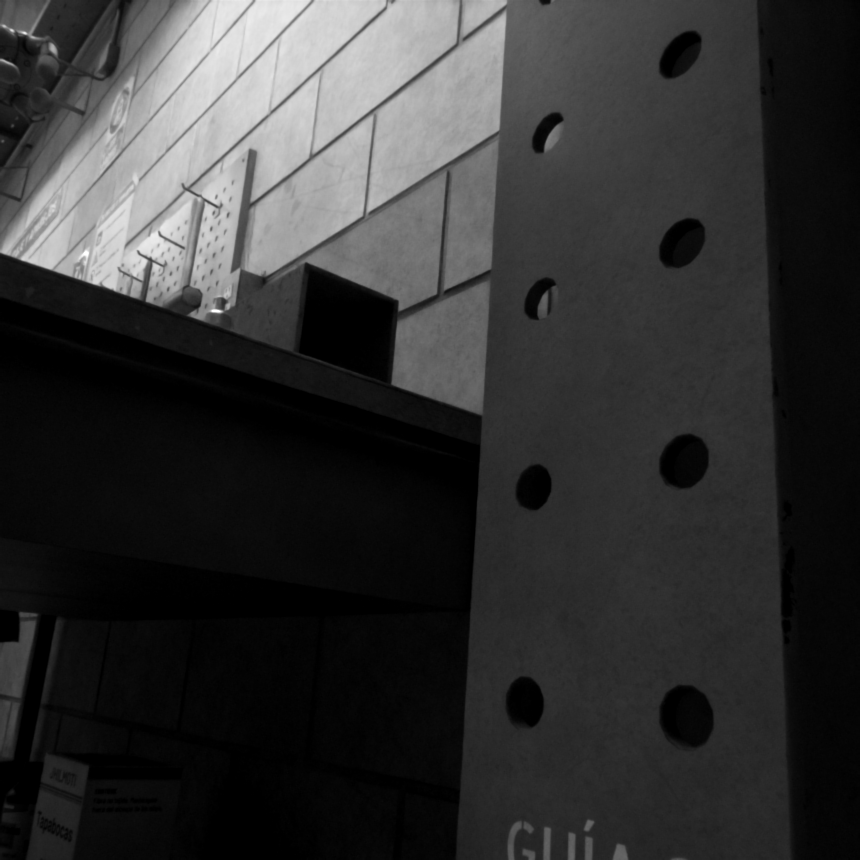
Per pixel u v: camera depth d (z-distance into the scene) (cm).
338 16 161.3
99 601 110.9
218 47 213.9
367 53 148.1
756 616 31.5
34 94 94.1
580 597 38.1
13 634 205.4
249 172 175.2
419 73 132.7
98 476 63.8
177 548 66.6
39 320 58.7
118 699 166.5
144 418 66.7
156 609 116.9
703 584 33.5
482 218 110.9
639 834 33.1
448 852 89.4
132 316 60.4
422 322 116.0
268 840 115.5
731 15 39.2
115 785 110.3
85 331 60.6
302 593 79.6
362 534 77.5
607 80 44.7
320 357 94.9
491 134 113.7
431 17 133.7
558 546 39.8
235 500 70.3
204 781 132.8
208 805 130.1
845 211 59.3
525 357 44.6
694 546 34.2
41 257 321.4
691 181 38.7
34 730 193.9
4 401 60.6
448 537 83.7
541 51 49.8
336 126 150.9
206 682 139.9
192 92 222.0
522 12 52.2
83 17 333.8
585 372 41.1
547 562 40.1
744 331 34.7
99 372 75.9
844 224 58.9
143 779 112.8
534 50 50.3
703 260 37.2
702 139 38.8
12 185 414.3
